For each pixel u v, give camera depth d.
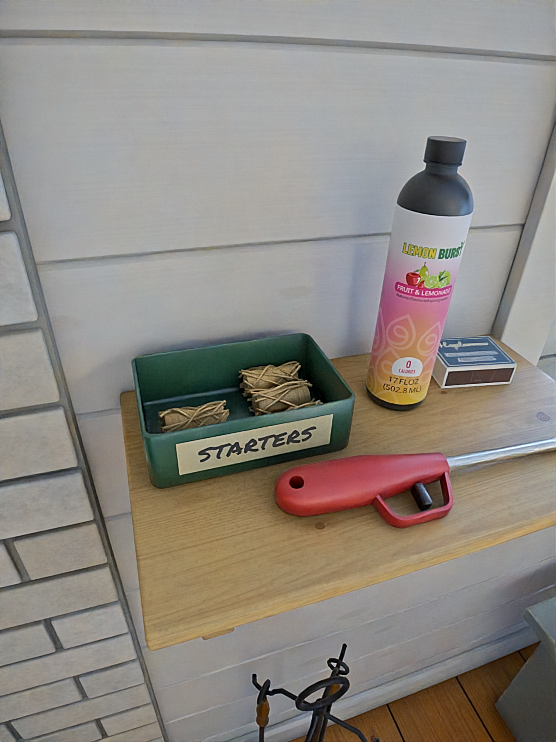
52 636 0.547
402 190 0.327
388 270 0.354
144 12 0.277
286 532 0.300
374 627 0.859
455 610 0.940
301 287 0.417
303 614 0.744
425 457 0.330
